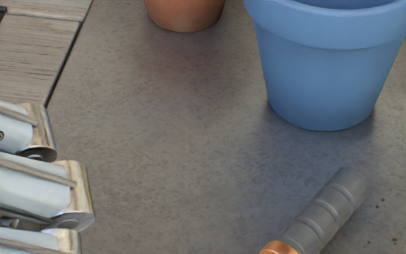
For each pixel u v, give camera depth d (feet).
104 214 2.236
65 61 2.687
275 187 2.307
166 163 2.363
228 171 2.345
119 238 2.183
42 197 1.021
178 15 2.704
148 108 2.513
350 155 2.392
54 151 1.085
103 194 2.283
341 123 2.435
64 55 2.677
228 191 2.296
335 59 2.254
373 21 2.166
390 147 2.415
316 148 2.409
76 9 2.835
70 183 1.050
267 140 2.429
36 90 2.561
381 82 2.399
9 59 2.657
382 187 2.312
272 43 2.307
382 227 2.217
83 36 2.738
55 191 1.034
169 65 2.646
